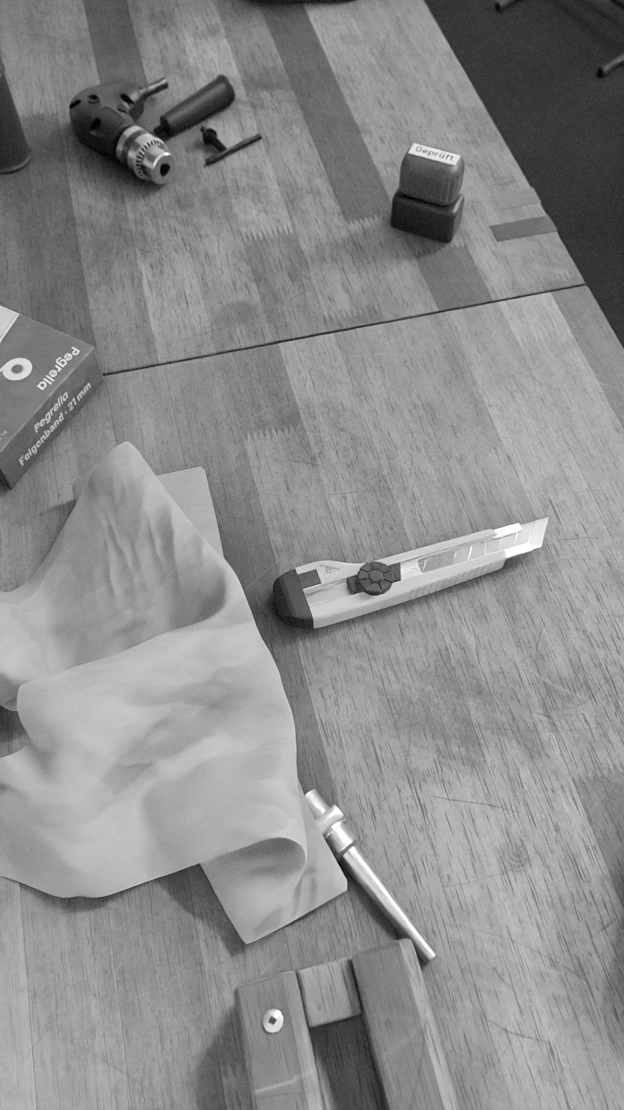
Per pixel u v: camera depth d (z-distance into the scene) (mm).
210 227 675
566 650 494
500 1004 404
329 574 503
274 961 414
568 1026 400
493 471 557
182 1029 400
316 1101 339
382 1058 347
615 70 2194
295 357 607
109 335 618
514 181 701
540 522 525
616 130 2071
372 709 477
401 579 504
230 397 589
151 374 600
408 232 671
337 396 589
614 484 551
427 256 657
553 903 426
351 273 649
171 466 560
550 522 537
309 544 530
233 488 552
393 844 441
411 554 509
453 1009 403
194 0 839
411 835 443
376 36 806
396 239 667
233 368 602
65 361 560
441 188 621
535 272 648
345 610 492
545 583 516
